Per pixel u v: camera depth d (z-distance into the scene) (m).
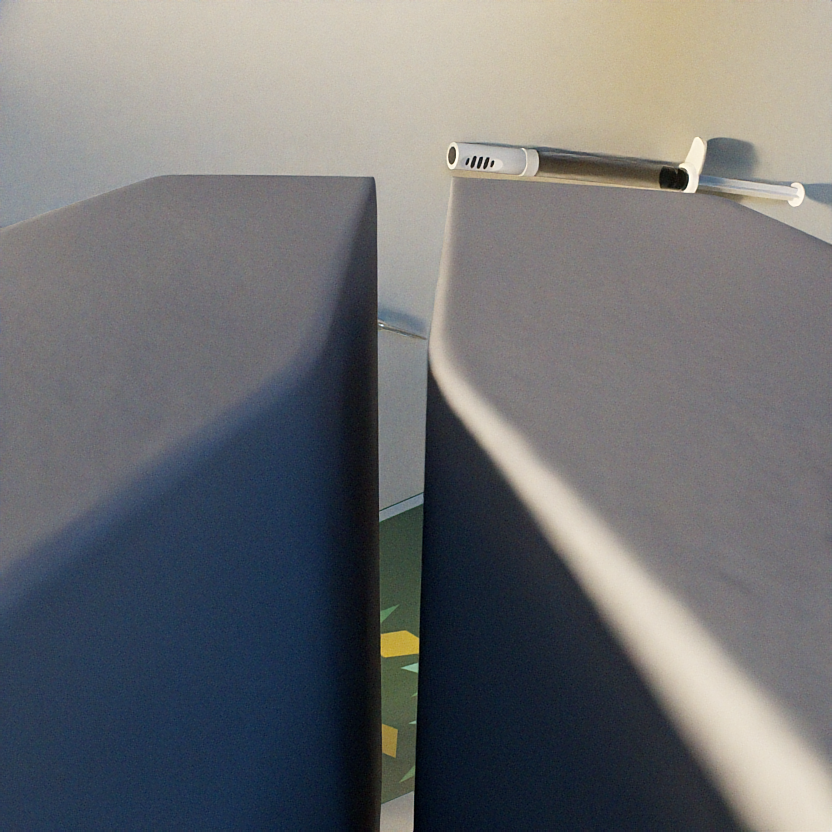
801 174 0.299
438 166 0.252
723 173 0.288
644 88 0.258
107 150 0.217
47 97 0.203
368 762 0.063
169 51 0.207
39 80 0.200
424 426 0.313
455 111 0.243
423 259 0.270
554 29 0.237
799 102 0.280
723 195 0.294
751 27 0.256
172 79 0.211
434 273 0.274
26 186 0.215
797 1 0.255
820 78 0.276
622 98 0.258
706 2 0.246
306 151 0.236
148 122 0.216
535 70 0.243
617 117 0.261
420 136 0.244
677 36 0.250
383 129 0.239
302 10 0.212
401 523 0.332
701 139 0.268
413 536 0.339
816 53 0.269
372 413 0.056
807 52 0.268
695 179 0.272
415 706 0.416
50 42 0.195
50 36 0.194
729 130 0.278
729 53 0.259
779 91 0.274
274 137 0.230
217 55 0.211
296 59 0.219
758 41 0.260
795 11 0.257
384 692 0.399
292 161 0.236
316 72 0.223
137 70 0.207
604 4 0.237
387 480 0.323
